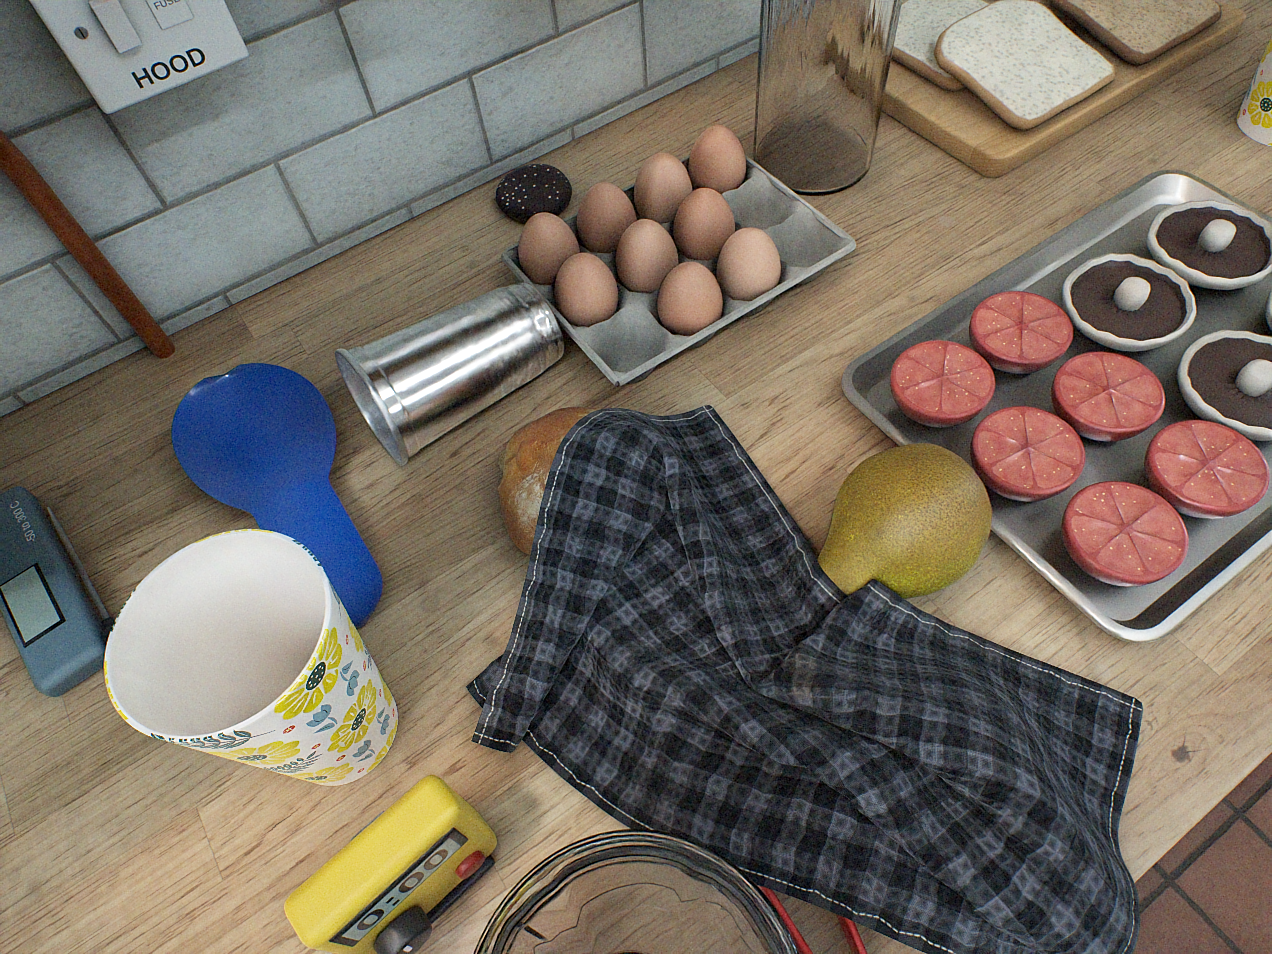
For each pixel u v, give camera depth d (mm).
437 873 365
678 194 592
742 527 494
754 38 751
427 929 364
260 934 398
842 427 532
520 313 526
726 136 597
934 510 411
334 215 631
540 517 451
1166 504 452
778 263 552
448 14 578
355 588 489
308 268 650
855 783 361
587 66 670
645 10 666
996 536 482
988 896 338
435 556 503
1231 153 643
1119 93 665
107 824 431
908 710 372
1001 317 533
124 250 560
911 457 431
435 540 509
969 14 677
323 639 329
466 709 450
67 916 409
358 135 599
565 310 552
